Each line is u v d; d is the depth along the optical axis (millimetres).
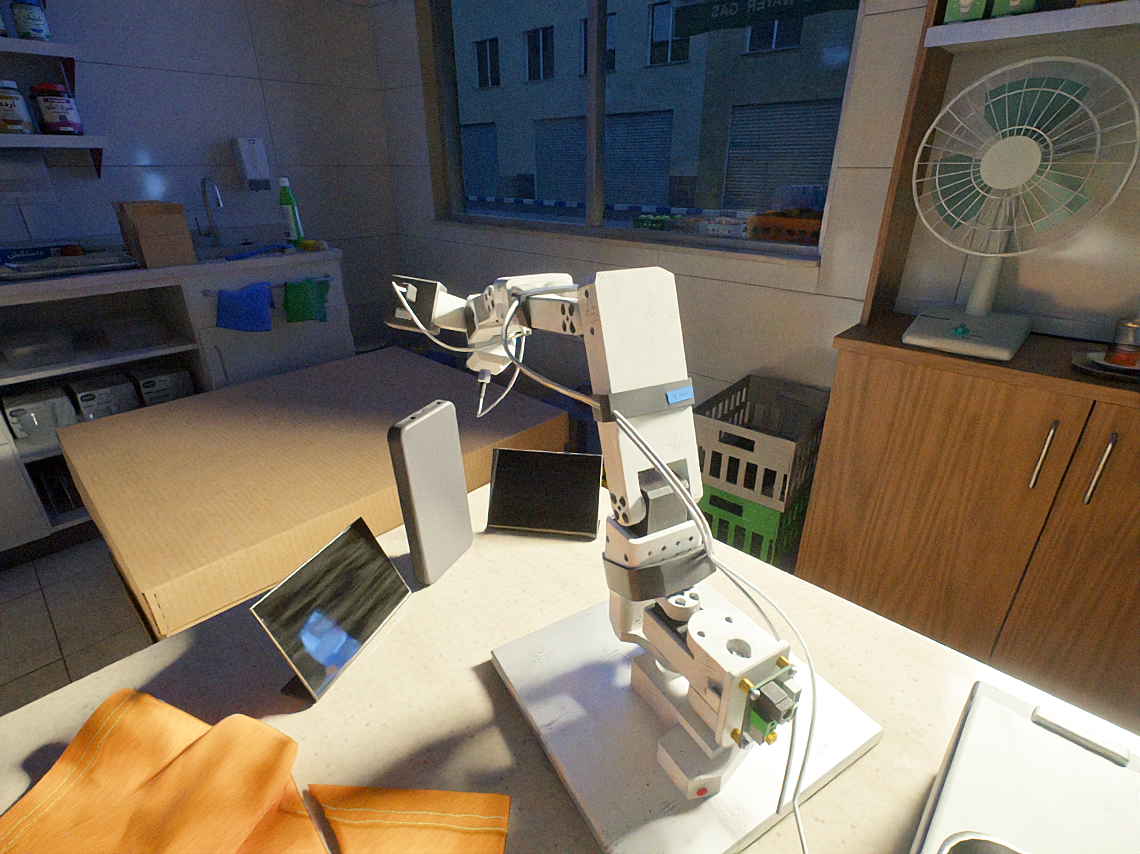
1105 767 252
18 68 1892
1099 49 1118
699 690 310
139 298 2295
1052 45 1161
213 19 2226
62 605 1716
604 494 598
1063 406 1066
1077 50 1139
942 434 1221
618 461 317
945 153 1333
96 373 2212
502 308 427
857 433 1345
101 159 1990
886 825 299
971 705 284
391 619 433
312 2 2454
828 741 331
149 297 2318
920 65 1152
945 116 1312
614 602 365
